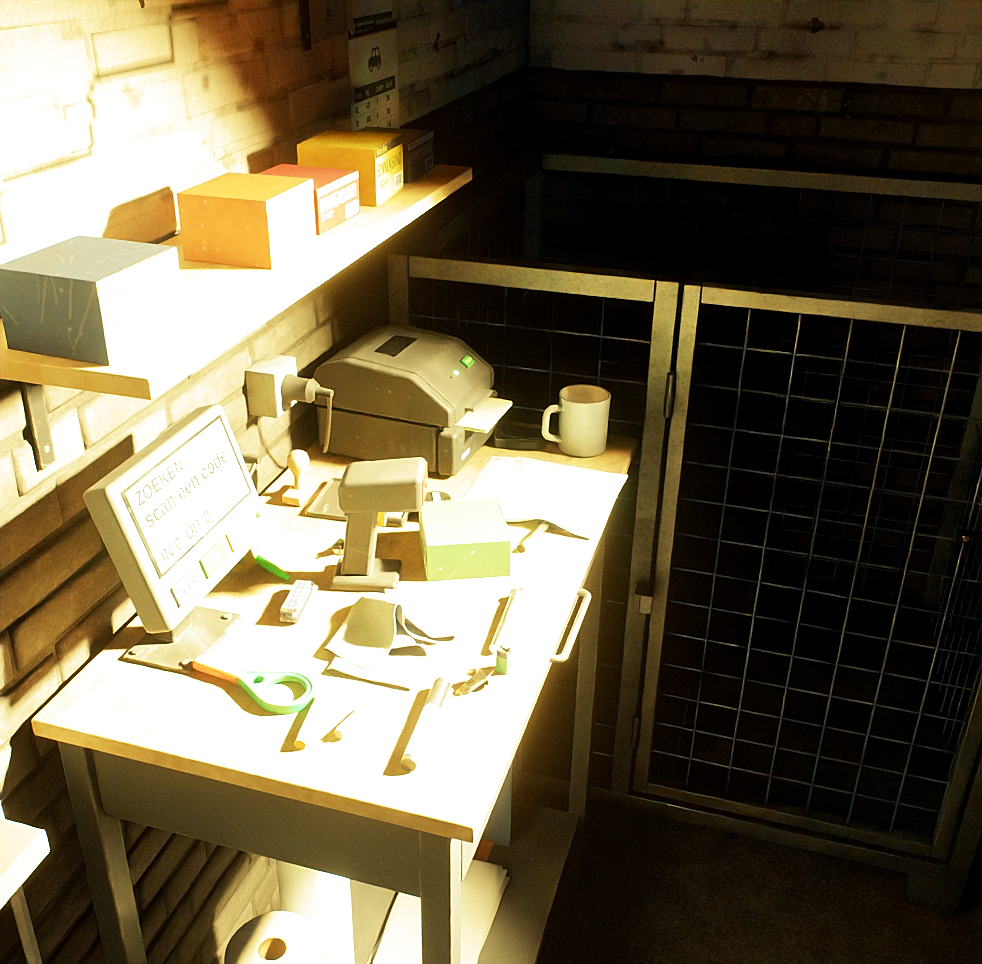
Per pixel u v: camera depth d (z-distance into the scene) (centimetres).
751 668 269.4
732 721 251.6
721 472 234.7
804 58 250.1
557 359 228.3
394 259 191.6
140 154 121.2
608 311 267.5
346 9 166.1
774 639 280.2
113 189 117.8
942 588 290.9
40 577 115.4
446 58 212.4
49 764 122.0
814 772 215.0
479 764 109.9
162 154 125.4
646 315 276.7
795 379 284.1
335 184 132.4
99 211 116.3
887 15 241.2
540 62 268.0
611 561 239.2
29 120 103.6
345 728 112.9
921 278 263.5
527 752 241.8
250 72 141.9
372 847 112.3
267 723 115.1
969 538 181.0
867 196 259.3
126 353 94.7
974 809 205.7
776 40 249.9
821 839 220.0
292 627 130.6
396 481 129.7
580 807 211.1
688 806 227.6
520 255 290.3
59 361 93.8
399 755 111.0
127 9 115.5
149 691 119.7
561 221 284.5
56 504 116.3
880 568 300.3
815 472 293.9
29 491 112.0
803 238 267.6
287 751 111.3
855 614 290.5
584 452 171.0
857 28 244.2
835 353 277.7
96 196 115.1
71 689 119.9
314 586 138.5
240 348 150.7
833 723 251.3
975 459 272.9
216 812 117.5
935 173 252.3
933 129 248.2
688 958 208.5
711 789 226.2
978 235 255.5
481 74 235.1
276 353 160.7
